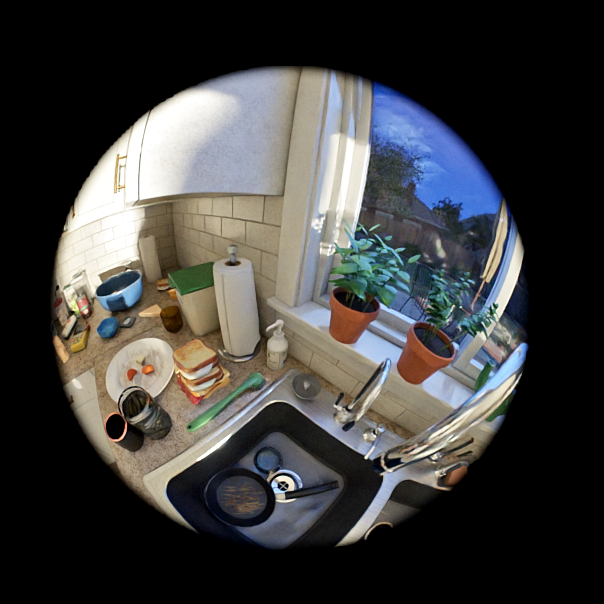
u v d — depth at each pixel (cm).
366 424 37.2
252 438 42.9
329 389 46.5
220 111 14.6
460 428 6.3
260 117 19.7
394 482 22.8
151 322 58.7
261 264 48.8
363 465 31.4
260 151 24.6
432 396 25.3
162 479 18.5
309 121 22.0
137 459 19.6
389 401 36.1
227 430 33.2
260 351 56.0
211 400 39.1
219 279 37.7
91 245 52.3
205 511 21.1
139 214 71.1
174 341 53.3
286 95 18.6
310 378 46.9
